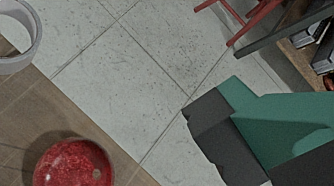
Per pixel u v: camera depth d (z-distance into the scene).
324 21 1.557
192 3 1.710
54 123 0.426
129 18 1.505
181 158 1.473
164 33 1.581
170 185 1.417
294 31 1.442
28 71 0.425
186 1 1.694
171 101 1.515
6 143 0.394
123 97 1.402
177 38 1.612
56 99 0.434
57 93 0.436
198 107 0.069
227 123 0.060
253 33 1.884
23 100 0.414
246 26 1.621
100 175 0.361
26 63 0.407
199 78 1.623
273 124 0.051
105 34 1.428
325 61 1.539
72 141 0.366
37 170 0.352
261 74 1.841
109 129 1.341
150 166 1.392
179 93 1.546
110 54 1.418
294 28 1.432
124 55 1.450
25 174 0.396
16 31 1.249
